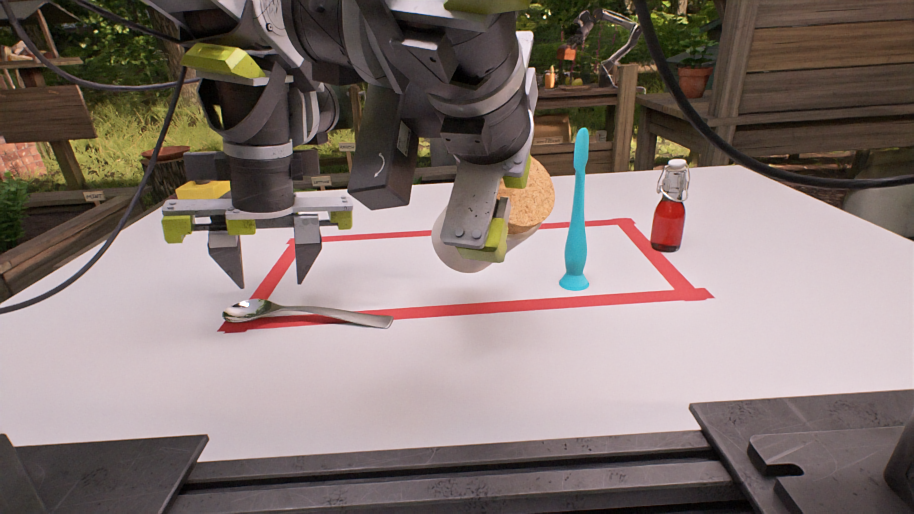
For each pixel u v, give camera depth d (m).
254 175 0.405
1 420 0.393
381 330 0.483
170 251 0.706
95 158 5.648
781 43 1.295
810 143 1.433
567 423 0.356
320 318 0.510
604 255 0.613
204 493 0.278
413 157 0.292
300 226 0.448
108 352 0.474
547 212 0.380
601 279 0.555
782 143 1.429
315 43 0.250
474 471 0.281
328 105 0.465
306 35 0.248
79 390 0.422
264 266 0.640
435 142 3.213
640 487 0.258
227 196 0.865
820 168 3.751
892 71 1.342
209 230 0.430
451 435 0.351
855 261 0.561
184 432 0.369
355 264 0.630
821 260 0.568
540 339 0.454
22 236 1.560
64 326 0.525
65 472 0.281
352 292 0.560
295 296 0.559
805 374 0.390
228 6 0.334
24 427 0.384
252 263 0.651
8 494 0.258
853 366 0.396
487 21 0.187
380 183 0.267
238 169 0.404
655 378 0.395
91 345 0.487
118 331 0.509
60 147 3.210
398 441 0.349
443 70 0.208
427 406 0.380
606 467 0.279
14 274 1.379
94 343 0.490
